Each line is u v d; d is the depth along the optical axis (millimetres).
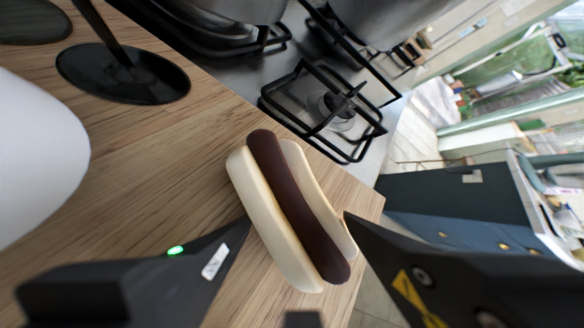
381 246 70
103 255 79
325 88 281
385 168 1809
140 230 88
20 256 68
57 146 65
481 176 971
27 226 62
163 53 130
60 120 70
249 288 103
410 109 2875
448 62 2080
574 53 4026
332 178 173
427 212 1024
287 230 92
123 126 101
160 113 113
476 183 962
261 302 104
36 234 72
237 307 97
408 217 1193
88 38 108
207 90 137
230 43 209
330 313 123
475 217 831
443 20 849
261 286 107
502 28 1664
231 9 154
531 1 1464
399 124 2413
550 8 1454
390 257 65
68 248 75
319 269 91
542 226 654
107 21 117
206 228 103
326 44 341
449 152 2801
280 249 85
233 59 202
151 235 90
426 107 3395
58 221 76
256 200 88
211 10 151
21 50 90
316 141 224
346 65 353
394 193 1345
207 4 146
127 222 87
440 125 3439
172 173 105
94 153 90
